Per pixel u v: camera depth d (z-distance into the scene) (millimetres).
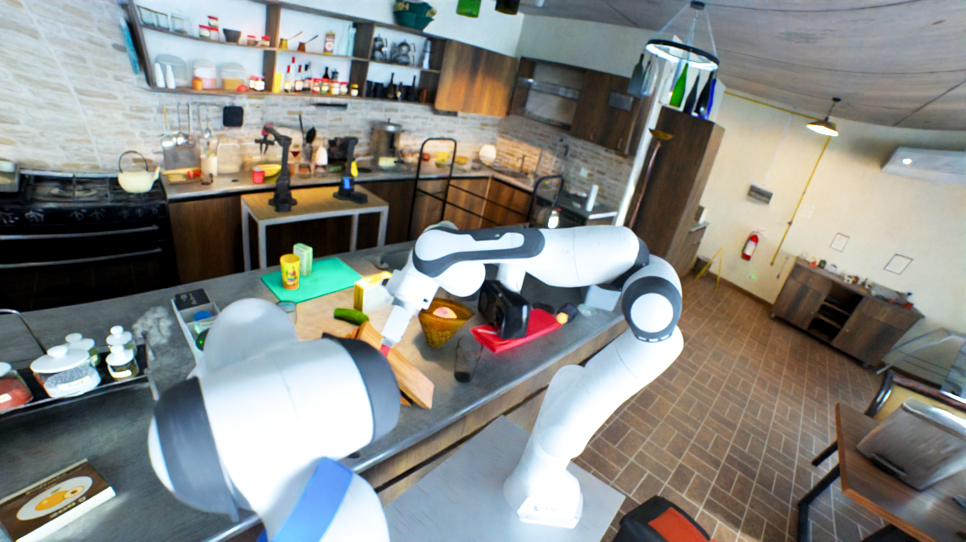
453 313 1456
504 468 1083
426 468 1278
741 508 2102
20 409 773
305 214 2491
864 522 2163
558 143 4436
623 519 1484
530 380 1560
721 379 3382
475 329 1585
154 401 927
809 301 4556
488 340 1538
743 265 5534
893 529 1398
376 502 302
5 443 771
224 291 1453
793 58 2731
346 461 963
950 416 1474
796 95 3901
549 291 2094
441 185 4019
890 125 3917
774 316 5111
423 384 1241
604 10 3238
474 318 1712
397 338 819
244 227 2613
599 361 782
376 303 1591
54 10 1932
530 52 4448
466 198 4373
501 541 878
